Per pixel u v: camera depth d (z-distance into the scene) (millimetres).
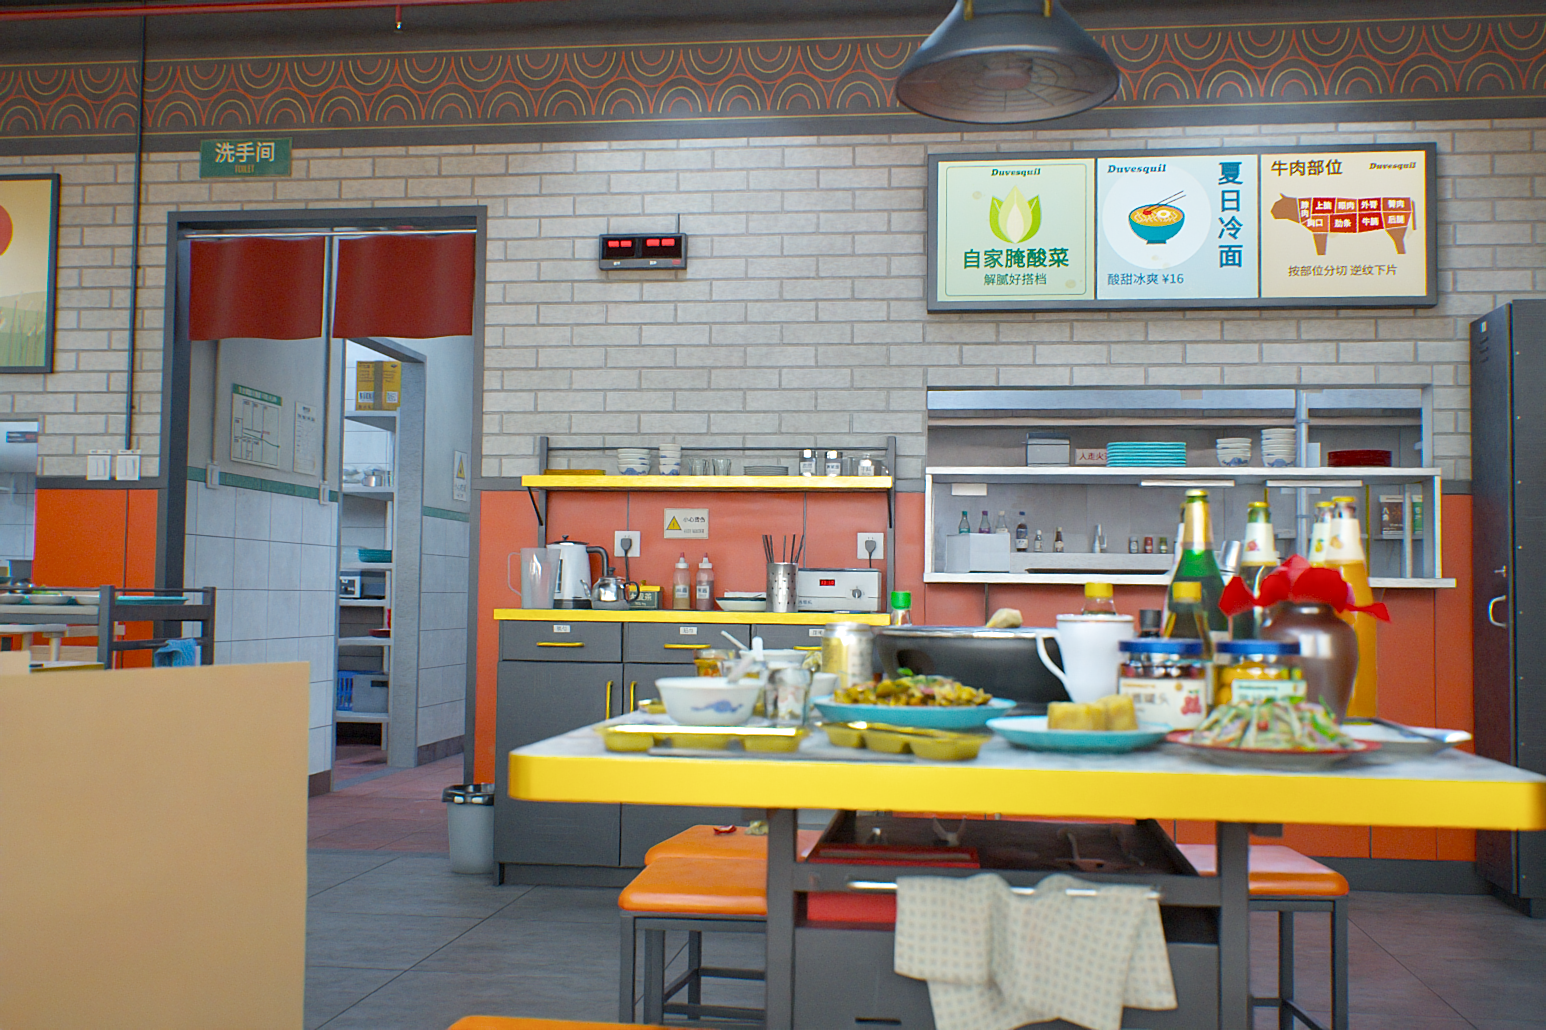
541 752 1432
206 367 5775
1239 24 5033
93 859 1576
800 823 4645
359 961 3746
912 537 5077
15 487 9906
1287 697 1459
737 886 2431
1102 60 1968
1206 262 4936
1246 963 1577
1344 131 4974
